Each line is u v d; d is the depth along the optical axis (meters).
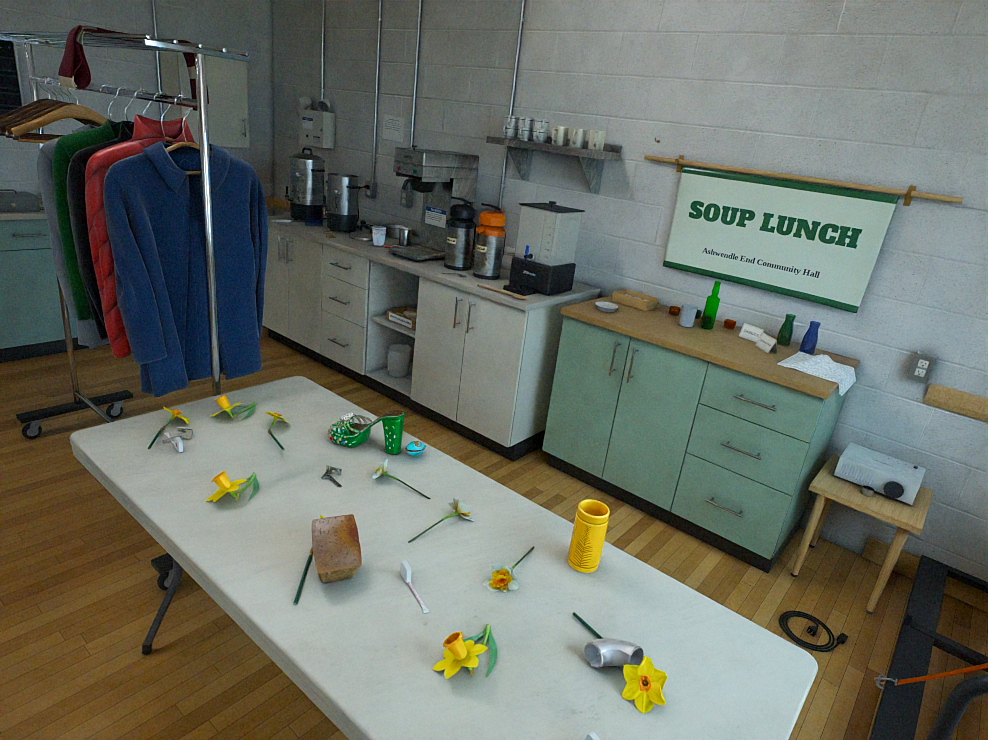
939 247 2.498
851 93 2.577
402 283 3.952
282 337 4.587
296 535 1.448
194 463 1.676
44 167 2.094
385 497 1.632
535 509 1.661
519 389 3.184
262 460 1.729
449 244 3.461
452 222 3.395
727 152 2.935
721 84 2.889
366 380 4.050
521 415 3.283
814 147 2.703
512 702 1.095
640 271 3.344
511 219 3.816
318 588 1.298
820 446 2.708
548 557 1.480
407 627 1.227
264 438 1.841
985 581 2.557
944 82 2.381
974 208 2.403
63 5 3.877
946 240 2.479
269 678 1.938
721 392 2.608
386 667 1.133
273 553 1.381
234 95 4.555
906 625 2.251
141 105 4.380
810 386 2.362
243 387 3.839
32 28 3.798
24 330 3.748
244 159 5.071
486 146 3.820
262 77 4.973
